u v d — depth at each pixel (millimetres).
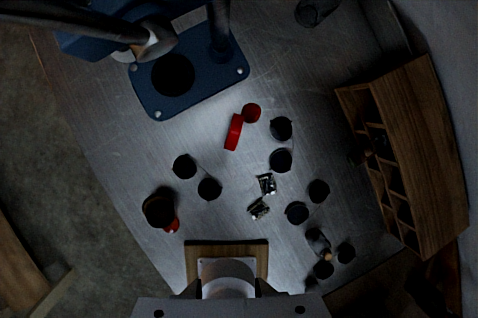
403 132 393
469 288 532
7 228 1183
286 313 139
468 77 335
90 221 1437
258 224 552
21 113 1295
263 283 194
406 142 396
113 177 513
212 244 542
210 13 256
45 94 1293
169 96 476
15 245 1203
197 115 506
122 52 227
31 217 1403
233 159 525
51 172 1370
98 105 487
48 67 463
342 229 570
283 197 546
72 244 1452
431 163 407
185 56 472
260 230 555
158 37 153
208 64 478
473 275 501
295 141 529
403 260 604
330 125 529
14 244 1202
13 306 1271
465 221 437
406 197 428
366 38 504
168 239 543
